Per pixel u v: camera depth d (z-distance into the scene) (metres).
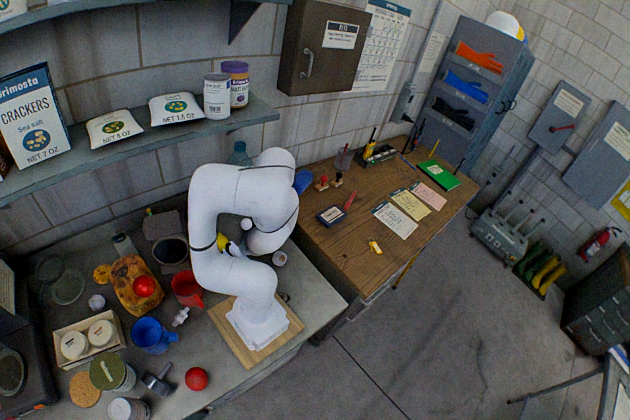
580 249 1.910
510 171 2.343
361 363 1.442
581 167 1.637
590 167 1.567
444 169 1.529
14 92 0.272
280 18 0.687
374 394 1.311
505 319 1.816
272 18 0.672
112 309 0.609
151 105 0.540
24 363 0.361
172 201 0.862
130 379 0.466
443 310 1.808
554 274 2.014
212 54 0.640
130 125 0.479
